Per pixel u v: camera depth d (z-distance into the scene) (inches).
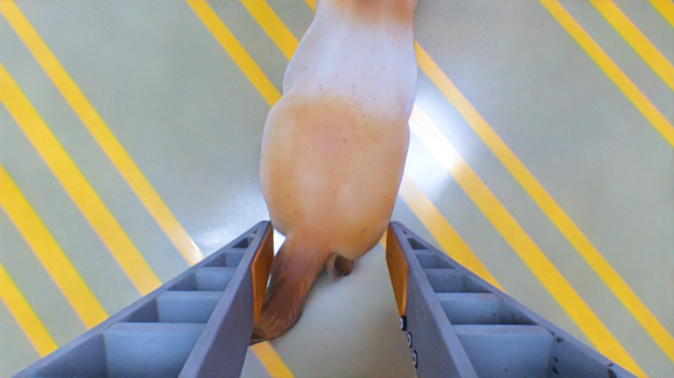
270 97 10.50
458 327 3.62
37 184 9.89
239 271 4.69
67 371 3.22
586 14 11.31
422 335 4.20
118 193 9.94
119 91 10.34
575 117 10.81
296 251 5.52
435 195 10.30
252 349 9.52
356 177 5.29
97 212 9.85
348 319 9.73
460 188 10.36
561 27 11.21
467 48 10.98
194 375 2.96
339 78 5.45
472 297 4.17
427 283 4.44
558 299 10.03
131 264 9.69
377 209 5.52
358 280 9.88
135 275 9.66
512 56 11.00
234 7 10.85
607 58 11.12
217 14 10.80
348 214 5.41
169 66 10.51
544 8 11.27
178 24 10.70
